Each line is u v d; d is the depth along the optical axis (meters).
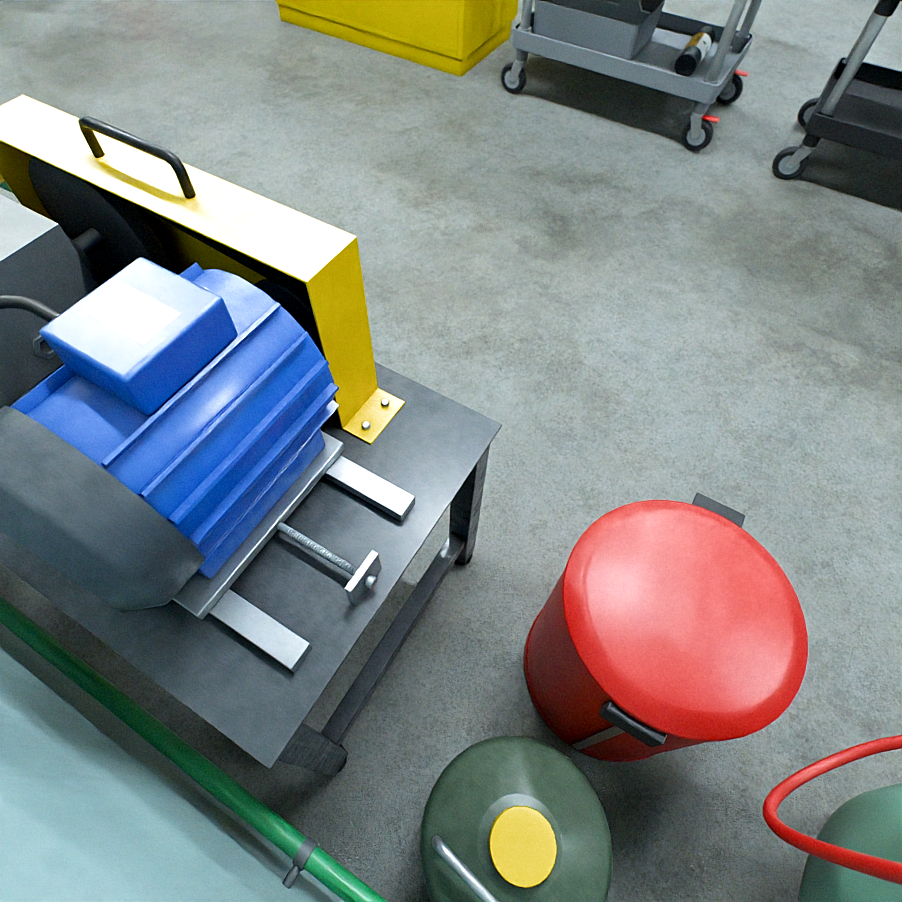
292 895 0.617
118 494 0.442
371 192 1.767
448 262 1.599
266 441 0.551
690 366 1.409
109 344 0.446
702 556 0.715
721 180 1.836
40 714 0.618
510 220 1.705
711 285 1.568
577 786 0.708
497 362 1.404
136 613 0.613
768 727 0.974
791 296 1.551
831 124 1.652
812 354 1.438
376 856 0.867
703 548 0.723
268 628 0.589
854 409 1.346
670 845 0.882
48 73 2.124
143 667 0.583
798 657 0.666
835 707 0.993
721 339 1.460
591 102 2.085
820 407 1.347
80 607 0.615
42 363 0.709
